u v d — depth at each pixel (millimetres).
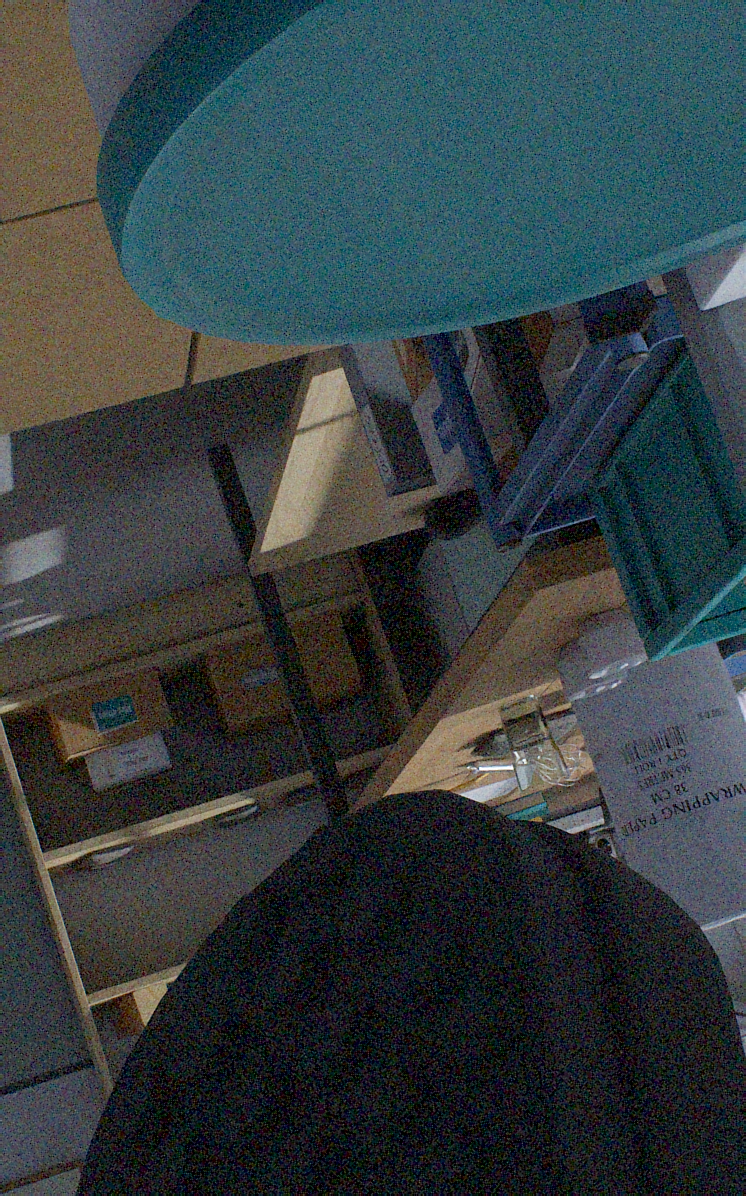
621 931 77
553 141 695
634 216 782
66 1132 6160
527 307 824
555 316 3120
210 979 88
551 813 5908
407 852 82
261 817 6401
